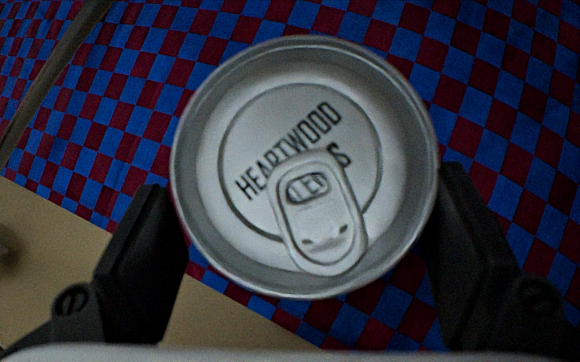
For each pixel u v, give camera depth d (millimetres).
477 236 59
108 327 84
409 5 157
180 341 242
